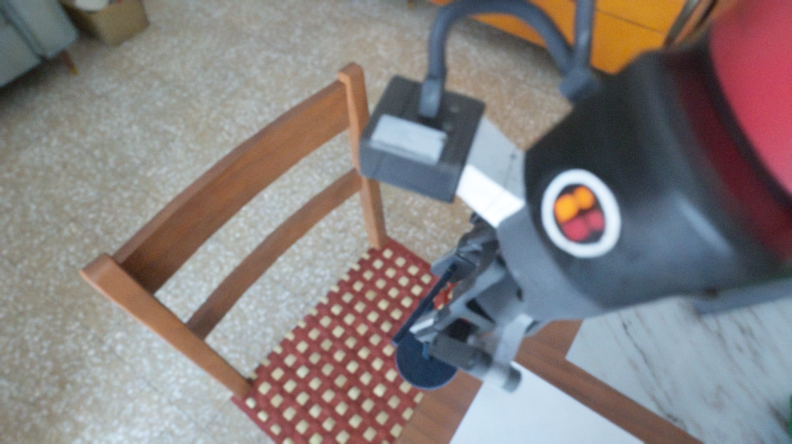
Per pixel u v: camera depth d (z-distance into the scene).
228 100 1.749
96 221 1.454
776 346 0.481
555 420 0.440
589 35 0.151
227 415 1.155
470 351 0.215
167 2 2.076
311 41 1.942
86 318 1.284
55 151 1.604
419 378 0.343
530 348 0.477
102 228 1.440
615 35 1.552
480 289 0.235
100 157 1.592
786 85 0.103
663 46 1.915
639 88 0.110
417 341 0.362
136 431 1.132
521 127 1.694
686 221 0.104
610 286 0.130
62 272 1.358
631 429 0.437
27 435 1.124
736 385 0.459
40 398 1.170
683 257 0.109
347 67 0.572
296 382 0.755
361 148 0.177
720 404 0.449
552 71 1.861
